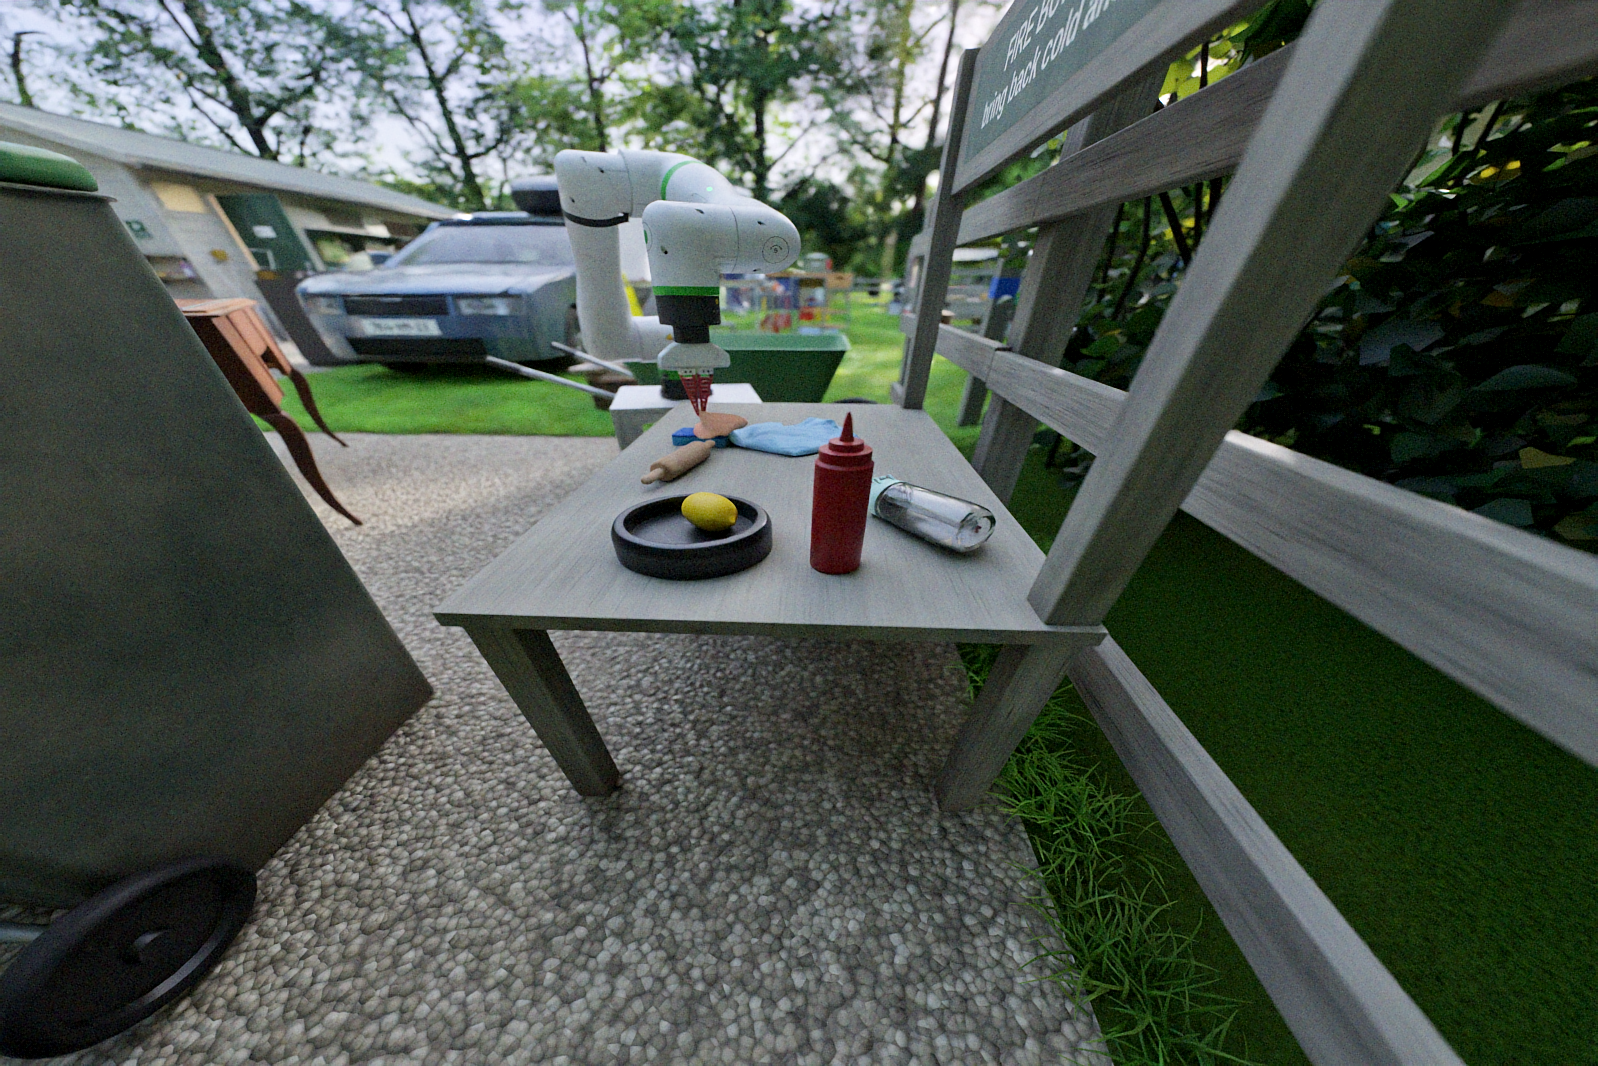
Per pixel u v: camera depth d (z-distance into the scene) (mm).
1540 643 246
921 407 1248
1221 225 275
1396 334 1031
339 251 8294
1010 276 2255
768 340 2163
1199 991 554
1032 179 873
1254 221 254
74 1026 480
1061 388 736
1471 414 1025
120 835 537
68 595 478
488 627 486
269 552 653
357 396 3350
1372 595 319
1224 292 271
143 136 7119
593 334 1234
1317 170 232
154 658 548
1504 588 259
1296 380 1256
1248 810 430
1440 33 202
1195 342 290
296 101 12733
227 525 602
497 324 3582
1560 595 240
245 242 6920
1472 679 270
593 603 488
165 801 573
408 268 3922
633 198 959
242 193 6940
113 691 518
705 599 495
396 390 3621
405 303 3449
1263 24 780
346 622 776
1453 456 1043
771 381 1792
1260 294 268
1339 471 364
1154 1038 535
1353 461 1345
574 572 540
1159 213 18933
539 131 16676
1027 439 1119
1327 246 252
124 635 521
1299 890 374
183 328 540
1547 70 253
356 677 805
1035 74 582
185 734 584
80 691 494
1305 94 230
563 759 702
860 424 1115
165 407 532
